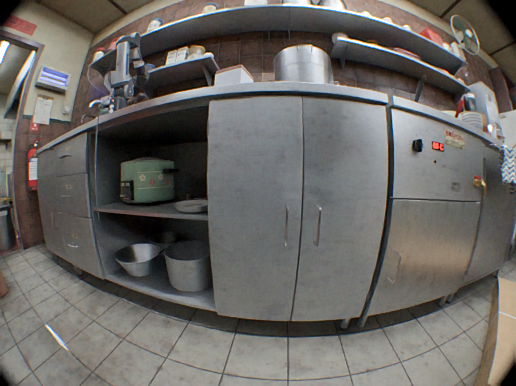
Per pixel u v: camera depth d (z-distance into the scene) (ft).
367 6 2.443
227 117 1.530
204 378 1.186
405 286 1.508
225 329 1.954
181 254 2.780
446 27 1.811
